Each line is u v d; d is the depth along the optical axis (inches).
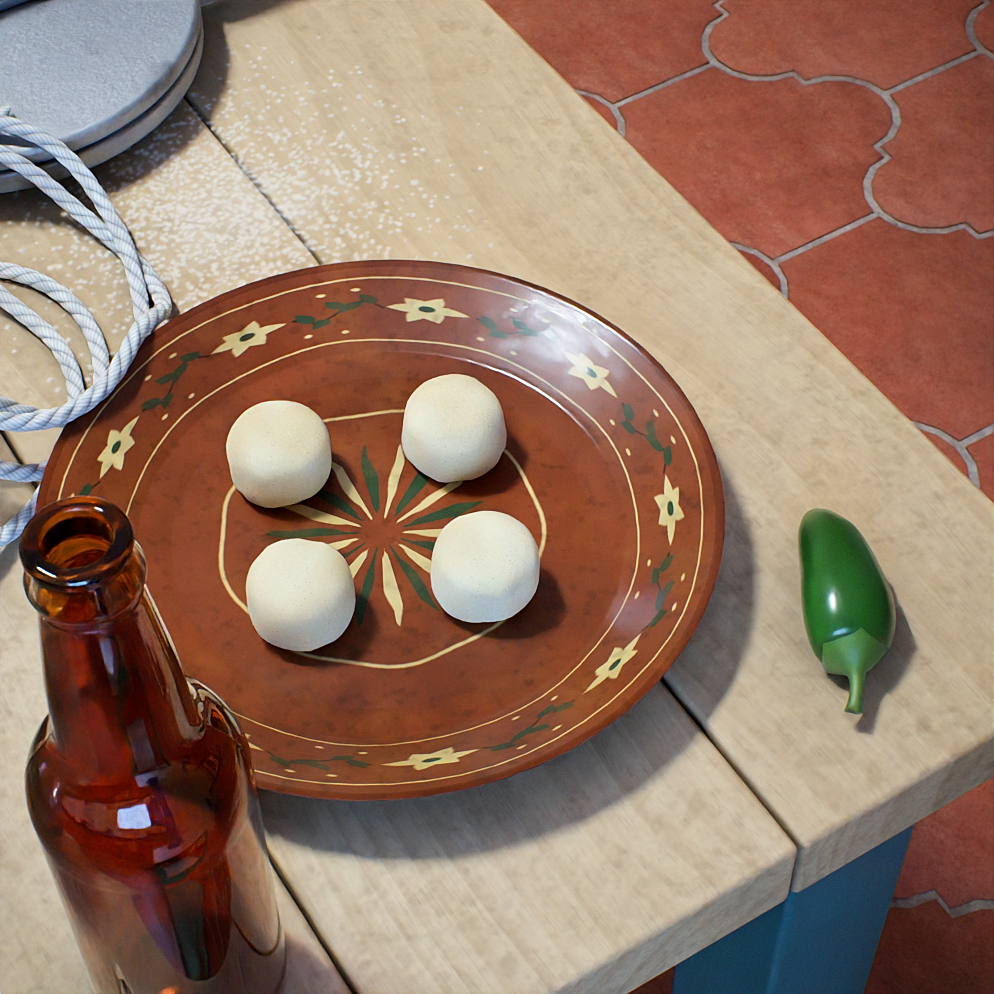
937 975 60.99
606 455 30.23
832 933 34.73
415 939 25.96
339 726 27.42
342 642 28.34
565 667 27.89
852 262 79.85
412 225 34.15
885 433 31.05
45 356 32.47
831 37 88.48
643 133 84.87
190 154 35.39
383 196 34.61
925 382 75.83
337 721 27.49
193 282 33.43
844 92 86.21
